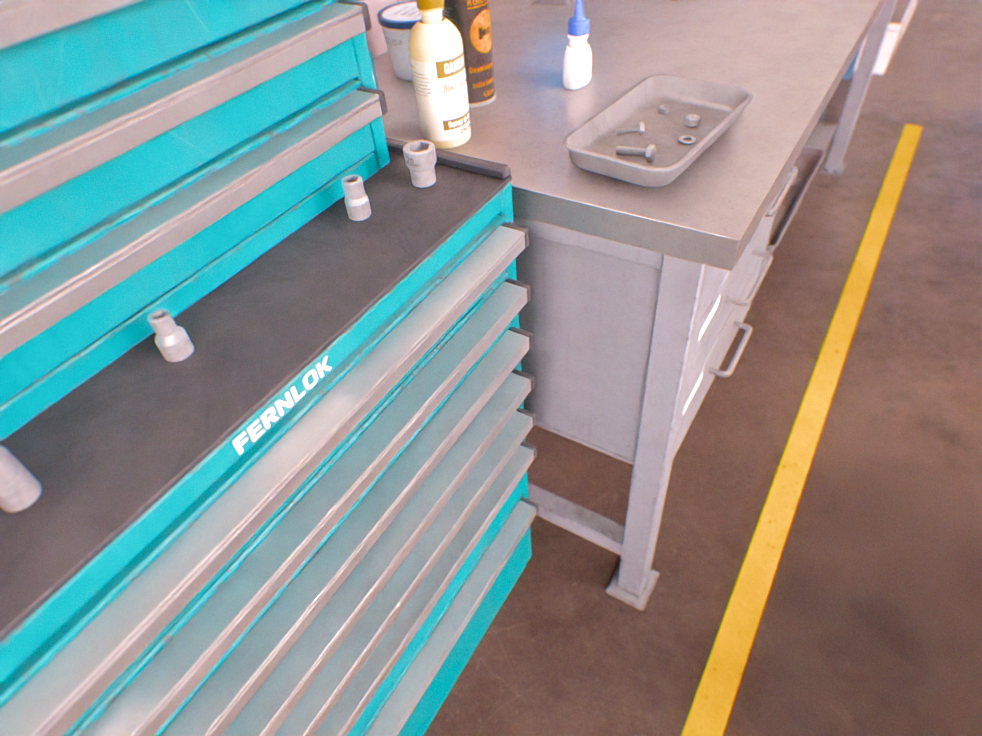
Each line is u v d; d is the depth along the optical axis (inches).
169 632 17.87
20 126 15.92
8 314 15.67
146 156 18.34
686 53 40.25
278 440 19.03
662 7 46.80
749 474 58.84
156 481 16.34
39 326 16.21
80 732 16.27
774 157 30.32
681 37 42.27
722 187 28.76
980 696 44.81
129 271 17.76
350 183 23.60
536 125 34.56
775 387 66.09
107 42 16.54
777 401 64.75
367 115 23.68
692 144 30.90
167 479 16.36
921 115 105.61
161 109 17.07
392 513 24.07
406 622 29.46
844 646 47.69
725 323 43.60
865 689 45.56
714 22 43.80
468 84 35.96
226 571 19.07
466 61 35.11
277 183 22.63
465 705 46.58
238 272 22.68
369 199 25.67
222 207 19.64
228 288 22.04
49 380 18.22
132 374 19.26
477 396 27.48
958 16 135.15
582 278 35.54
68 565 14.80
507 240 25.59
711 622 49.57
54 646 14.87
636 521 44.42
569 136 30.09
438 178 26.50
